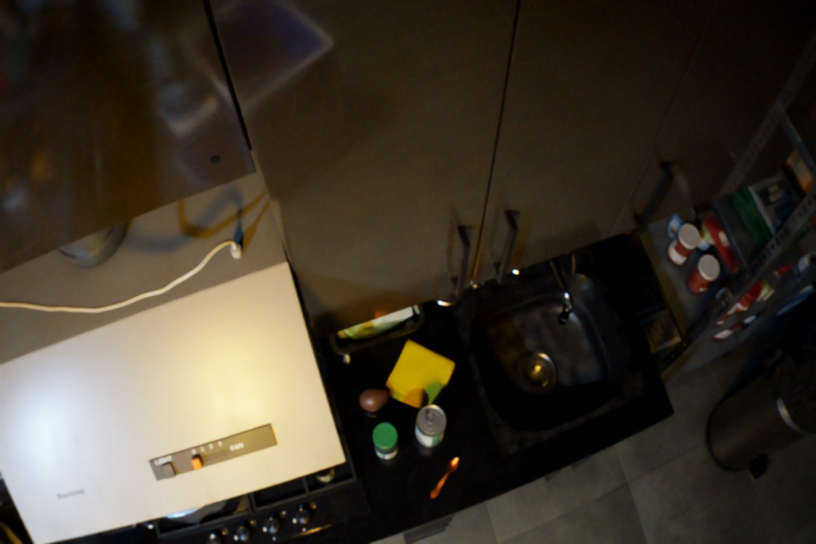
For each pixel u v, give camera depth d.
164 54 0.493
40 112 0.480
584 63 0.703
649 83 0.780
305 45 0.549
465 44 0.618
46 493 0.854
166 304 0.844
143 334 0.846
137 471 0.879
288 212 0.762
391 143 0.719
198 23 0.481
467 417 1.633
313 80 0.591
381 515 1.532
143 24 0.457
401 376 1.669
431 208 0.871
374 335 1.685
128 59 0.480
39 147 0.512
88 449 0.857
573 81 0.728
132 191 0.622
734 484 2.351
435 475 1.573
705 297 1.984
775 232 1.419
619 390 1.652
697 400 2.514
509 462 1.582
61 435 0.845
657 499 2.350
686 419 2.483
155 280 0.857
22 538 1.312
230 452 0.898
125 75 0.493
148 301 0.844
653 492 2.363
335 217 0.808
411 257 0.973
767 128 1.020
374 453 1.598
